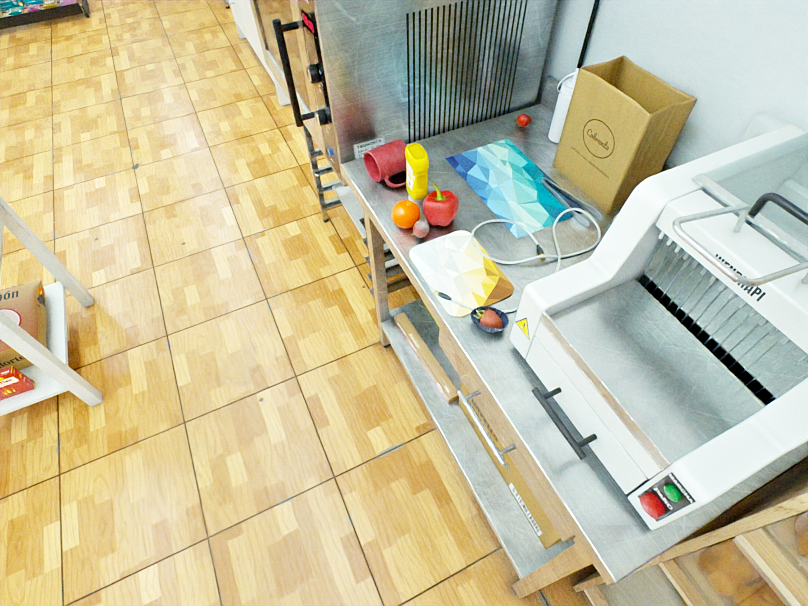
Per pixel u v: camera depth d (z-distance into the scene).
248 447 1.701
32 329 1.726
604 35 1.176
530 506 1.281
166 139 2.924
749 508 0.729
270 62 1.692
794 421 0.560
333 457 1.672
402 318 1.740
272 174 2.681
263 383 1.860
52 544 1.516
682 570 0.860
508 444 0.907
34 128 3.040
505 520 1.348
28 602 1.417
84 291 2.069
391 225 1.102
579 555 0.836
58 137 2.968
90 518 1.562
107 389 1.858
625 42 1.128
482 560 1.462
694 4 0.948
